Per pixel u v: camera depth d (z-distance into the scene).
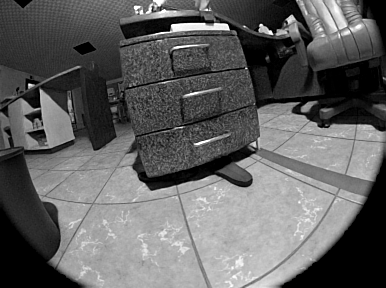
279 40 0.863
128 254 0.105
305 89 0.836
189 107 0.376
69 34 1.773
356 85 0.173
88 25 1.843
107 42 2.766
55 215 0.144
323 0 0.294
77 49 2.436
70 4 1.108
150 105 0.355
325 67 0.292
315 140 0.307
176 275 0.062
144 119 0.350
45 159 0.683
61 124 1.220
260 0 1.985
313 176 0.169
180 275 0.062
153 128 0.353
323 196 0.093
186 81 0.379
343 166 0.104
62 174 0.457
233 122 0.401
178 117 0.368
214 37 0.408
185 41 0.386
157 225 0.205
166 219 0.226
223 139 0.391
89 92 1.084
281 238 0.076
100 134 1.142
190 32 0.392
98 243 0.114
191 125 0.374
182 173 0.418
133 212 0.255
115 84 5.990
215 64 0.401
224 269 0.061
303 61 0.462
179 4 2.117
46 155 0.816
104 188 0.381
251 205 0.205
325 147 0.231
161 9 0.538
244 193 0.259
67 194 0.285
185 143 0.367
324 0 0.285
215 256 0.097
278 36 0.837
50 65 2.369
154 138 0.352
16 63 1.203
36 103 1.094
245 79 0.421
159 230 0.188
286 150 0.368
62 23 1.375
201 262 0.088
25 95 0.816
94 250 0.088
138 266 0.077
